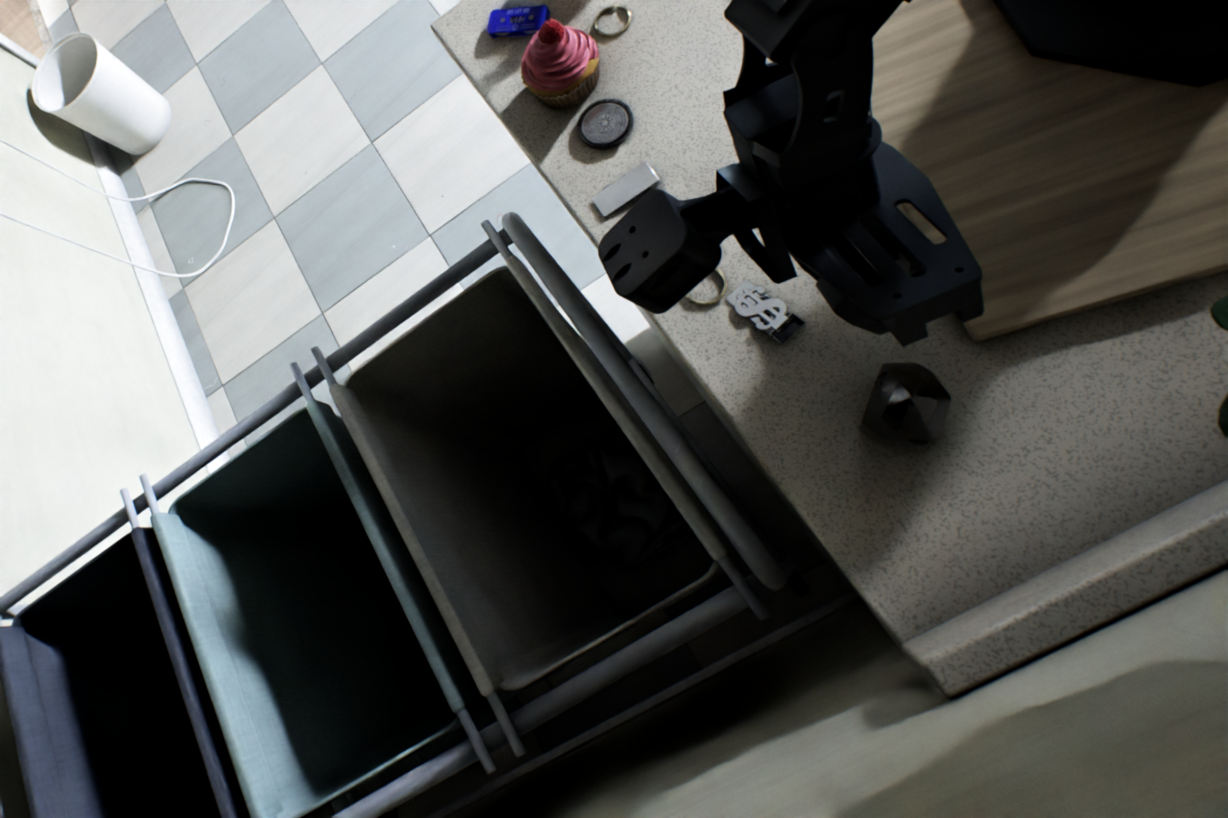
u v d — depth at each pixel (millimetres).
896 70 560
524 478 1314
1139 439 456
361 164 1910
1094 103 502
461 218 1745
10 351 1444
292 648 978
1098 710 278
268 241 1968
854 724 448
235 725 808
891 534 494
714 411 1336
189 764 1089
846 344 535
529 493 1278
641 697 1326
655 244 380
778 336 550
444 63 1888
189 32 2331
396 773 1464
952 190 523
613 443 1290
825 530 510
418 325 862
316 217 1923
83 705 1012
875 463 508
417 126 1870
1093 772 235
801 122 321
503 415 1216
